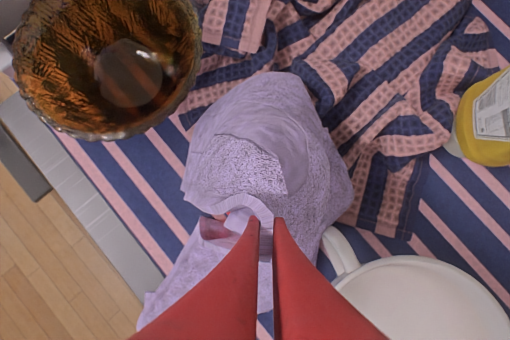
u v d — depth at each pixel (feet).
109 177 1.115
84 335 3.876
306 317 0.215
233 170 0.488
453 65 0.995
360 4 1.135
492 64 1.148
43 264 3.995
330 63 1.025
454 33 1.163
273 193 0.442
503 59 1.159
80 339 3.870
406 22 1.098
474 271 1.060
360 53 1.082
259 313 1.048
